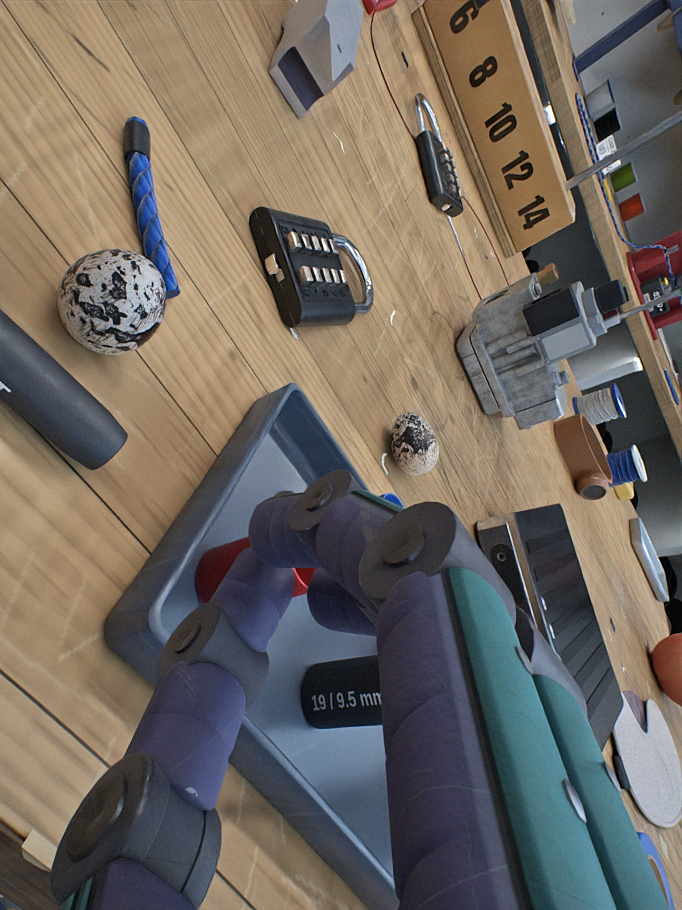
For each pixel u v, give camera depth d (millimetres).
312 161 335
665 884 426
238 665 86
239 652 86
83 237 189
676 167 2230
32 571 148
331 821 179
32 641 144
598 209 1706
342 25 313
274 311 264
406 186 457
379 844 221
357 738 226
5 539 145
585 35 2108
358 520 65
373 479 296
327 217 333
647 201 2308
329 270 281
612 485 750
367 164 403
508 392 456
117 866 63
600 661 424
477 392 459
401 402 349
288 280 259
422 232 462
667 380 1975
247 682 86
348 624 87
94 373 177
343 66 301
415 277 424
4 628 140
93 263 158
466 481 400
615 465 736
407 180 463
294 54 313
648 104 2157
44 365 147
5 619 140
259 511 86
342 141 377
